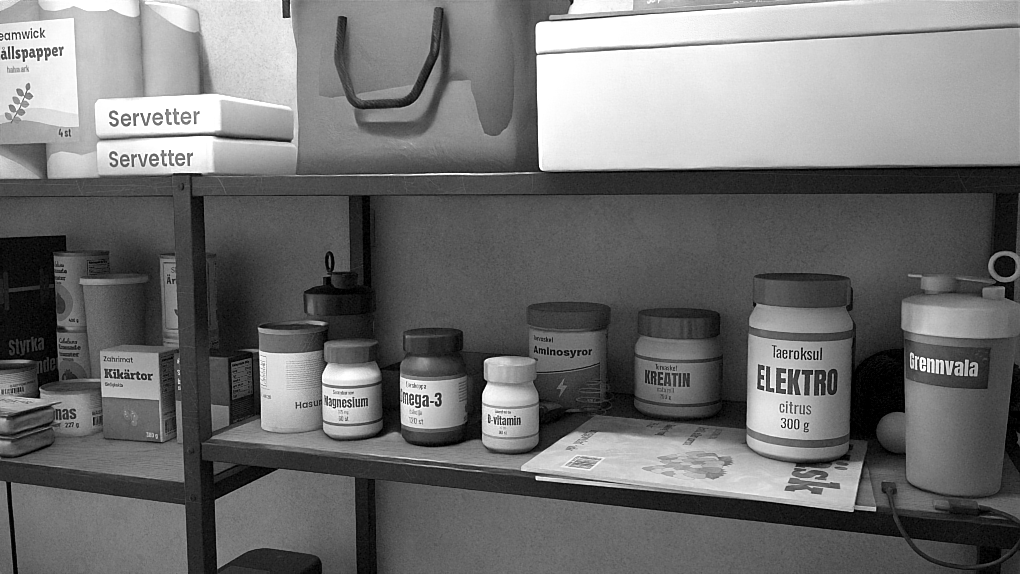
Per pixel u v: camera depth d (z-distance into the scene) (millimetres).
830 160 713
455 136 935
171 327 1272
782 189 739
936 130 686
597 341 1075
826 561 1134
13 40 1103
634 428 964
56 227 1491
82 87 1089
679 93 745
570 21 770
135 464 1048
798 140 719
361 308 1067
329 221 1322
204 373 957
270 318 1371
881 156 701
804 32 709
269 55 1330
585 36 766
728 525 1171
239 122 1042
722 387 1157
